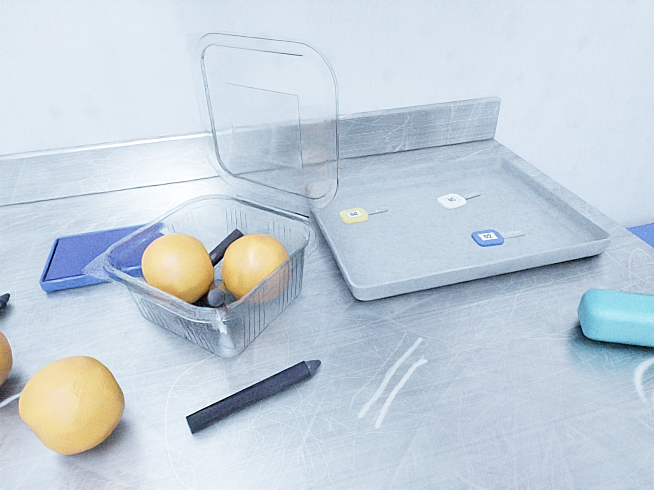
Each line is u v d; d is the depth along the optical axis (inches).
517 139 29.12
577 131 29.99
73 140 22.52
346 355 14.40
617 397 12.92
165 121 23.14
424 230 19.65
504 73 26.48
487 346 14.55
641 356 14.07
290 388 13.45
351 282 15.89
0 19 19.30
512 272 17.48
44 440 10.92
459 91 26.36
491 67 26.08
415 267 17.62
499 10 24.47
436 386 13.37
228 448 11.97
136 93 22.12
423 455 11.68
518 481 11.09
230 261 15.25
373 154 26.21
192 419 12.14
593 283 16.85
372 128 25.33
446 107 25.80
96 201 22.75
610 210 34.66
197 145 23.38
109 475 11.47
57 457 11.89
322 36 22.90
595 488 10.91
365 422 12.48
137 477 11.41
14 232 20.64
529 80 27.13
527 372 13.69
